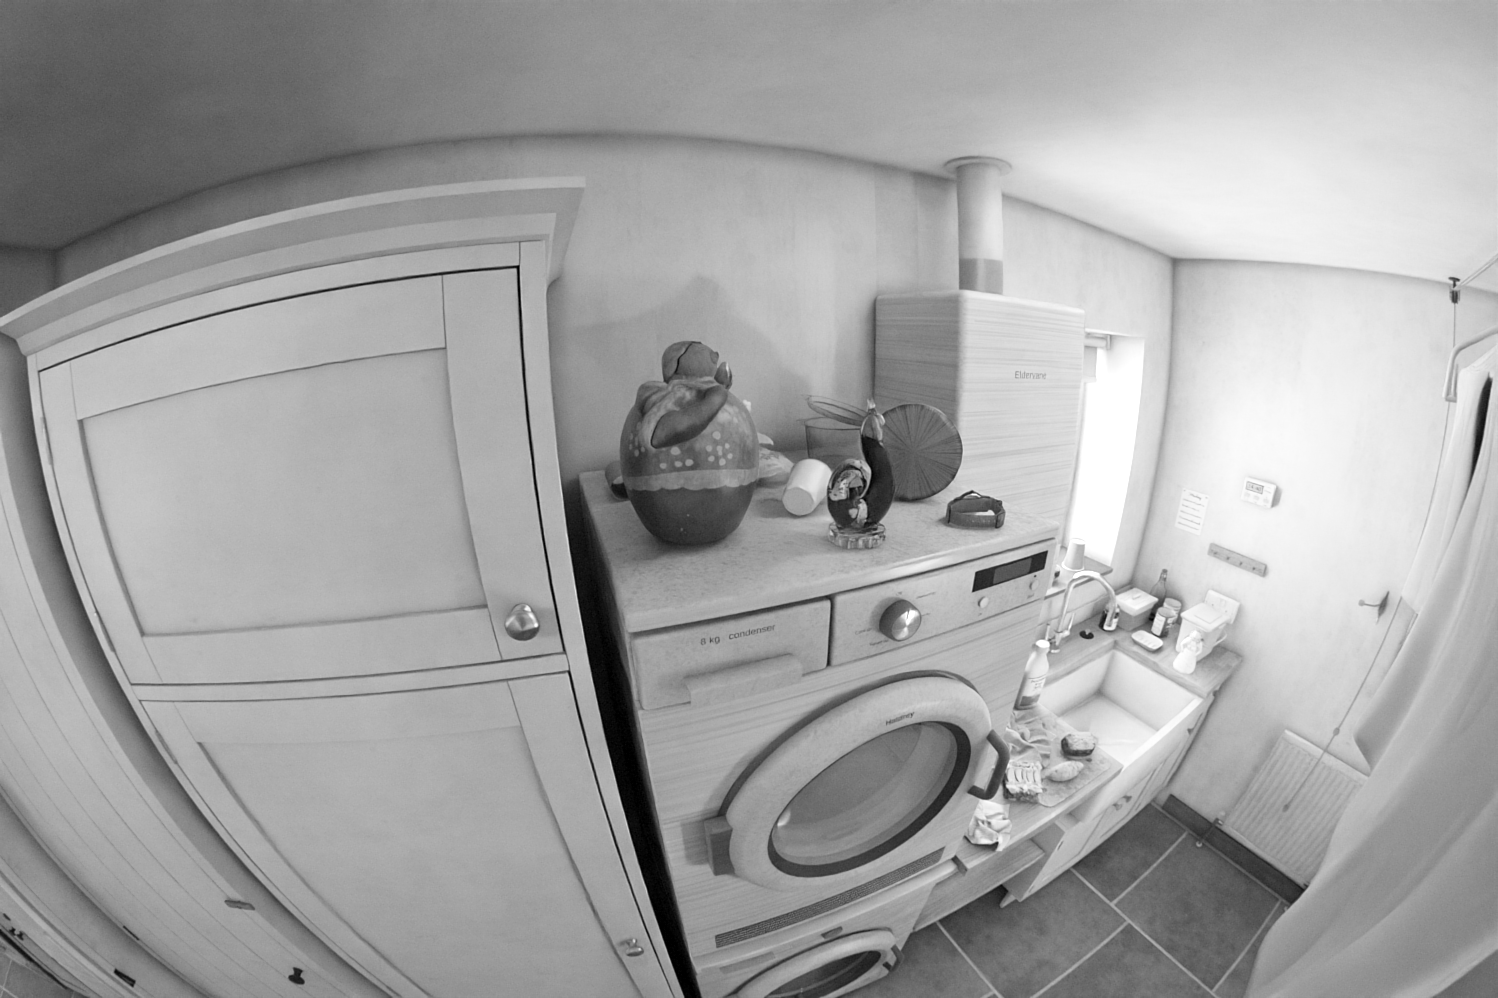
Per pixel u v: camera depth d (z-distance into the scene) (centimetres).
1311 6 14.2
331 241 30.1
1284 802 105.6
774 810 57.4
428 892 50.2
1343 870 8.9
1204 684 131.3
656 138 86.1
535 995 64.7
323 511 36.7
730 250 97.8
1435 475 67.4
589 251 88.8
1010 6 36.7
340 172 66.8
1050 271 128.7
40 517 21.7
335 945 46.1
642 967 69.1
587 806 53.3
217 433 31.1
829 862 70.2
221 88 30.6
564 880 56.9
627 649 51.5
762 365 107.0
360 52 37.4
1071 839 127.8
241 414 31.7
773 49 53.7
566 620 46.6
